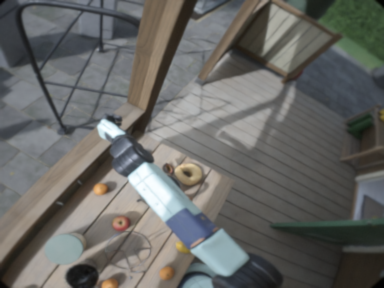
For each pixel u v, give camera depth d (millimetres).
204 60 2592
